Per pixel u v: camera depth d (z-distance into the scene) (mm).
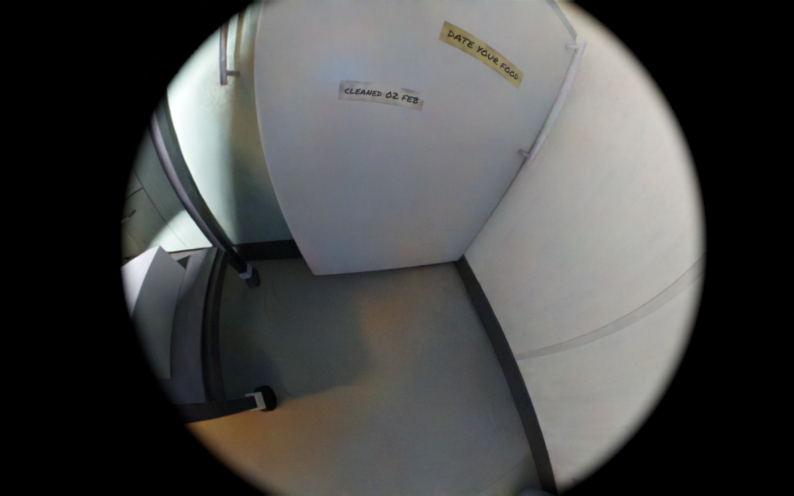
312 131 146
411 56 100
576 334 177
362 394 255
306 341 305
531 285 308
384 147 201
